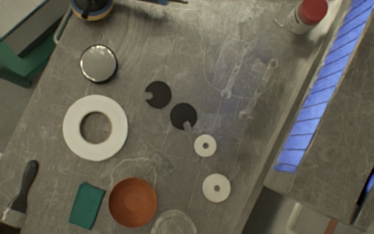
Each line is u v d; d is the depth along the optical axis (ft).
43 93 6.487
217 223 6.473
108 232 6.450
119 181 6.296
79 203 6.423
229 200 6.483
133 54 6.518
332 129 3.858
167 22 6.536
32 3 6.642
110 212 6.282
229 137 6.506
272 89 6.531
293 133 4.709
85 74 6.269
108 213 6.456
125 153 6.481
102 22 6.524
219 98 6.518
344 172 3.851
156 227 6.043
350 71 3.873
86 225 6.412
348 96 3.867
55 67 6.499
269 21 6.556
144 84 6.509
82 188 6.427
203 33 6.539
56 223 6.443
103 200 6.460
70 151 6.471
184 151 6.493
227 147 6.502
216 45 6.537
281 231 5.890
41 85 6.490
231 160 6.498
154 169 6.481
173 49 6.527
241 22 6.550
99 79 6.268
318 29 6.562
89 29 6.519
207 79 6.523
